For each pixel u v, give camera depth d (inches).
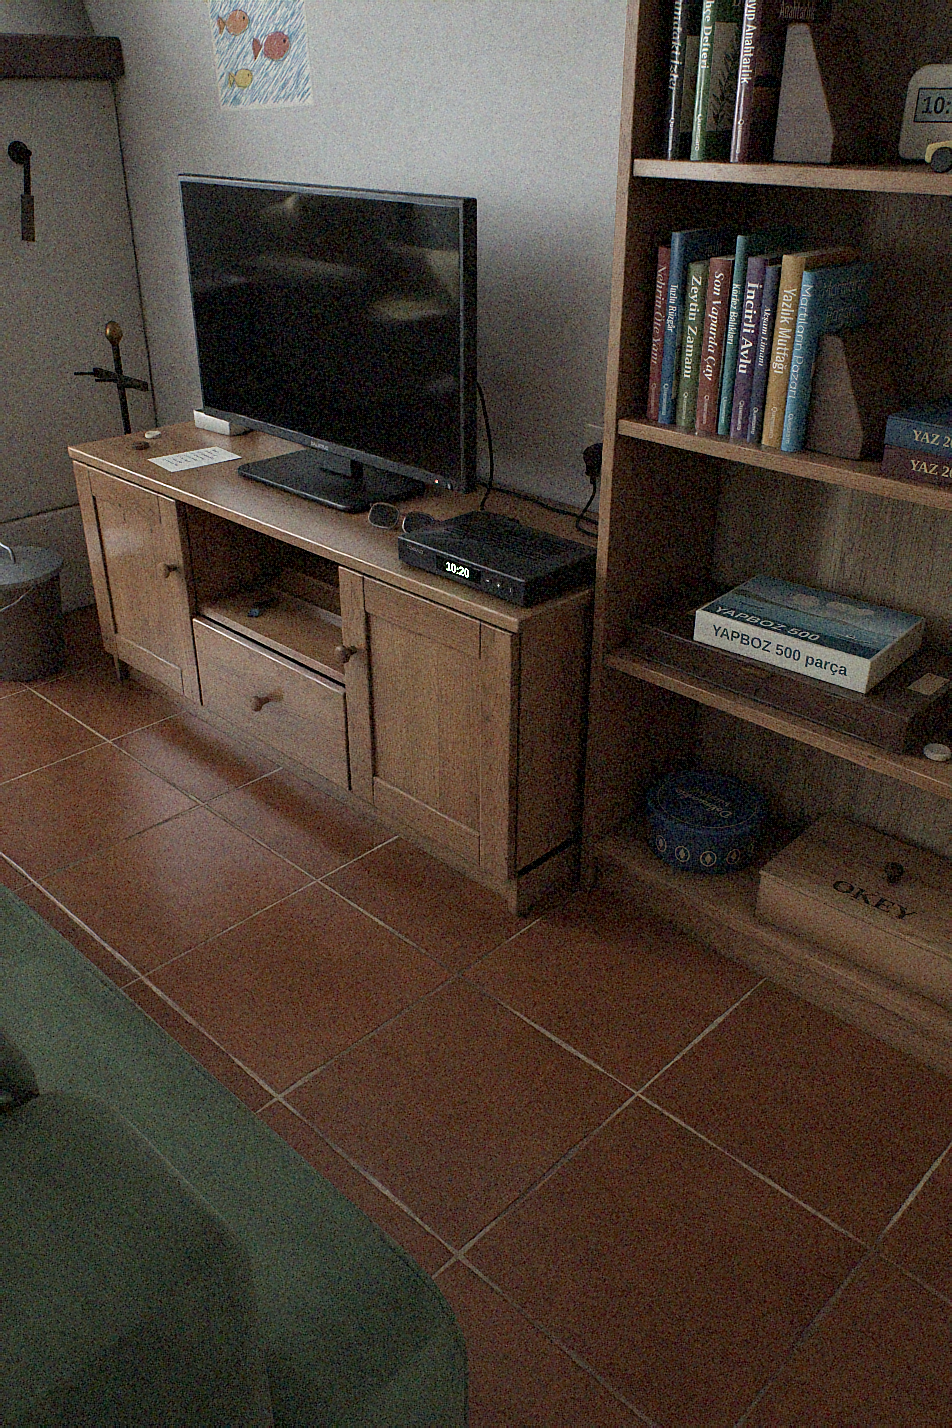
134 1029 30.60
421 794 73.70
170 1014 64.32
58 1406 16.07
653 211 56.51
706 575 71.79
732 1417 44.93
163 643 91.34
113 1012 31.13
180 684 91.19
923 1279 50.16
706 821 69.57
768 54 49.92
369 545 71.49
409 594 67.27
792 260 51.56
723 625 61.24
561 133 69.73
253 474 82.66
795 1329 48.12
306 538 72.63
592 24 65.81
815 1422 44.77
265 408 83.88
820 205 59.34
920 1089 59.67
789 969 65.55
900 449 50.72
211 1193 25.90
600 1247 51.49
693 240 55.36
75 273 102.29
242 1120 28.08
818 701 58.35
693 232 55.15
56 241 100.16
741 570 70.40
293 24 82.15
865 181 47.10
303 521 75.39
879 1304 49.12
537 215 73.04
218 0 86.71
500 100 72.01
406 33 75.37
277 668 80.21
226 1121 27.82
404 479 81.68
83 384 106.26
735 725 74.83
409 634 68.90
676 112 53.05
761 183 50.21
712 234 56.28
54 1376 16.14
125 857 77.38
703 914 68.84
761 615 61.41
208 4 87.63
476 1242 51.69
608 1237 51.94
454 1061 61.28
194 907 72.70
